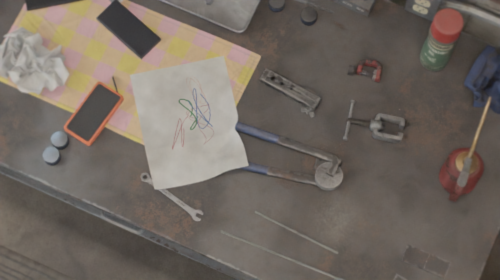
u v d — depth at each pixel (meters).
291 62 2.685
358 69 2.655
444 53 2.572
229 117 2.644
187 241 2.560
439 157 2.616
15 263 3.456
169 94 2.661
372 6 2.711
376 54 2.690
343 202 2.585
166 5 2.728
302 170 2.608
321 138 2.630
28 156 2.620
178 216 2.577
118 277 3.447
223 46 2.696
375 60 2.663
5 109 2.653
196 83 2.669
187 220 2.574
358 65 2.660
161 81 2.669
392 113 2.647
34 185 3.306
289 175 2.590
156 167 2.610
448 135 2.631
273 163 2.613
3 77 2.676
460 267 2.541
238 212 2.580
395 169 2.608
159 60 2.685
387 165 2.611
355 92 2.662
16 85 2.670
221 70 2.678
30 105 2.656
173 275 3.448
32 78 2.673
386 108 2.651
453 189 2.559
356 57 2.688
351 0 2.687
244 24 2.697
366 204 2.584
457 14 2.488
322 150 2.584
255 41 2.701
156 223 2.573
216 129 2.636
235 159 2.591
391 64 2.682
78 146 2.627
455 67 2.680
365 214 2.577
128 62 2.684
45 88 2.667
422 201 2.585
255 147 2.624
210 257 2.550
